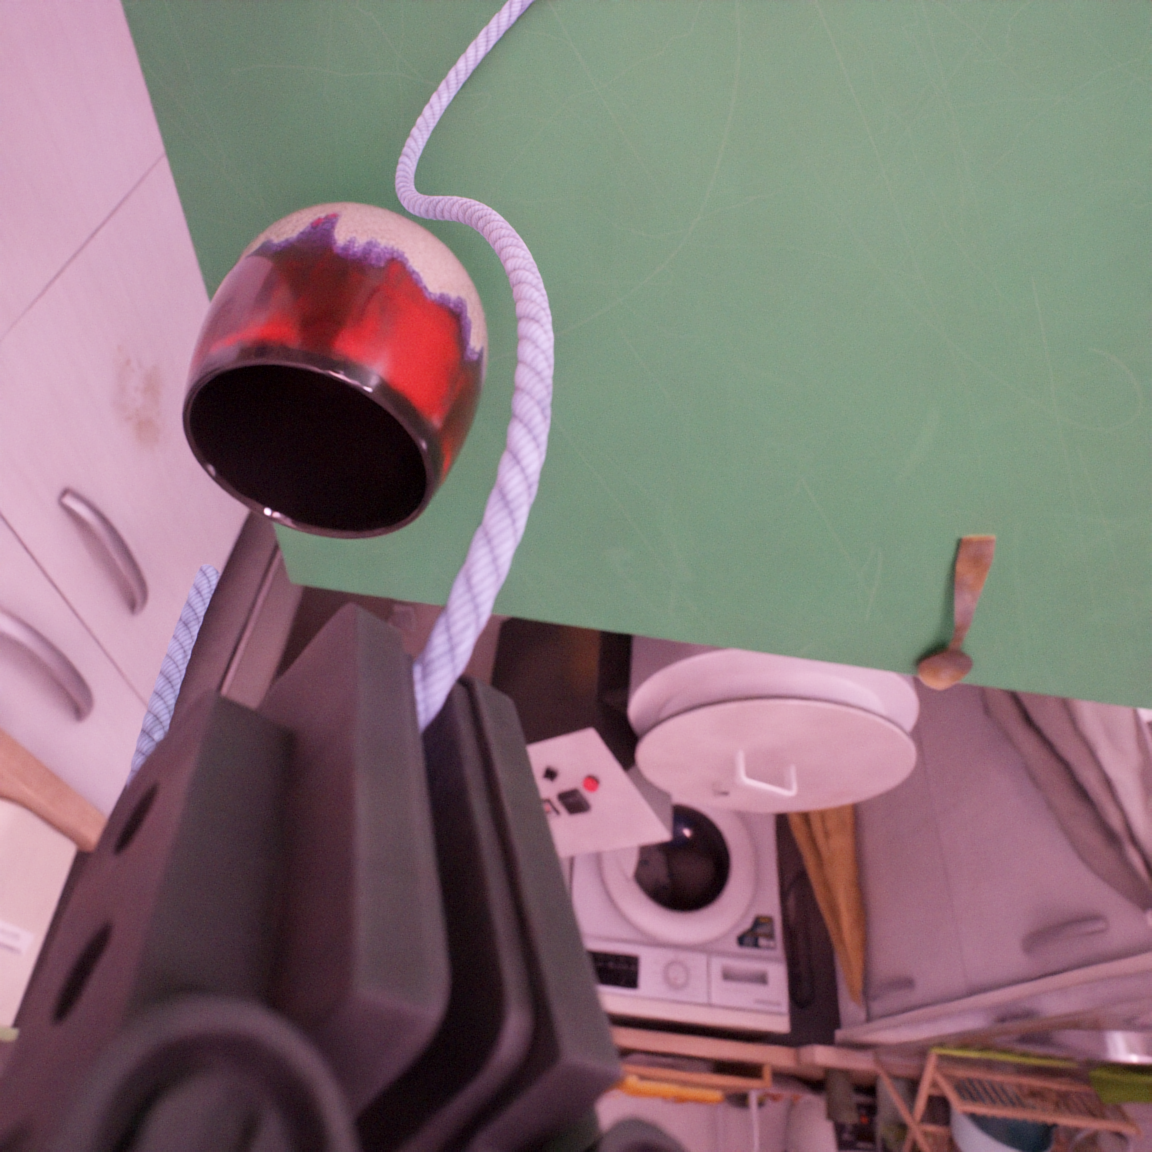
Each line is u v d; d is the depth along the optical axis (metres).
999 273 0.249
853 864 1.891
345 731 0.053
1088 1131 1.791
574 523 0.370
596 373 0.297
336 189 0.246
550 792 1.359
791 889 2.594
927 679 0.444
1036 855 1.265
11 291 0.615
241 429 0.246
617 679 1.342
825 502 0.342
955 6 0.193
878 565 0.374
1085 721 1.092
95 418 0.749
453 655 0.068
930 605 0.396
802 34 0.201
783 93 0.212
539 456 0.076
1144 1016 1.195
